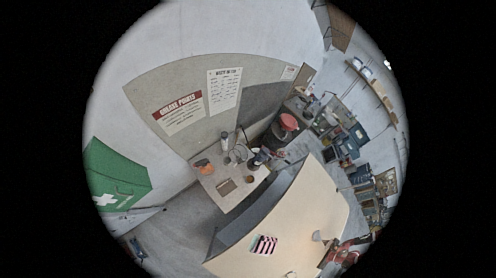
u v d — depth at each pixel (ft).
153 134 1.011
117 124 0.405
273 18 0.593
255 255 1.129
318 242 1.260
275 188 4.154
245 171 2.442
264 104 3.094
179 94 0.941
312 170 2.641
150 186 1.010
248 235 1.437
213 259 0.918
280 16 0.560
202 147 2.382
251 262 0.993
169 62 0.543
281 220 1.717
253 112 2.997
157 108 0.810
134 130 0.682
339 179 6.004
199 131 1.834
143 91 0.519
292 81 3.096
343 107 5.290
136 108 0.553
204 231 2.952
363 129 4.206
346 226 3.209
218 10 0.302
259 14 0.491
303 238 1.409
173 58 0.549
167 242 1.872
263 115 3.892
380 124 2.352
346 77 3.649
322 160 6.702
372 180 0.955
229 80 1.361
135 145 0.792
